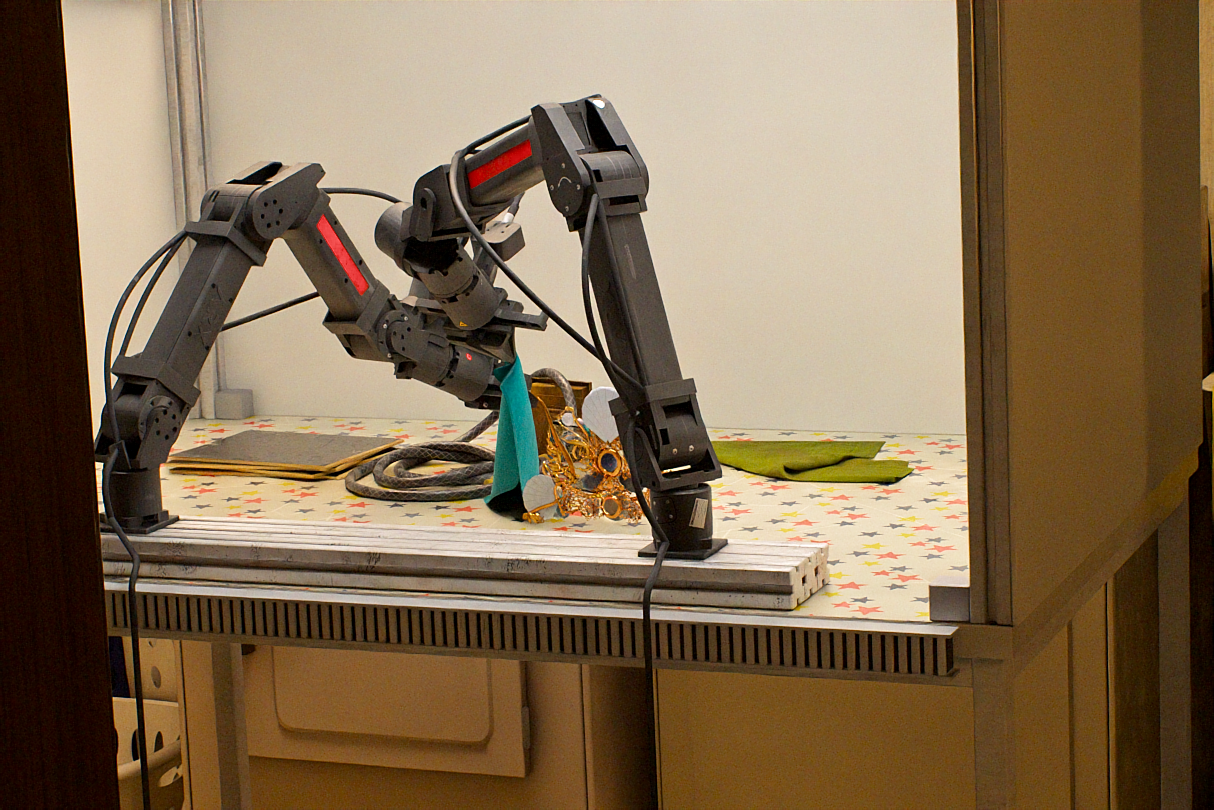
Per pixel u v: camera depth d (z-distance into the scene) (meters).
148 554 3.166
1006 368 2.777
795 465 3.545
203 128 4.054
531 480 3.342
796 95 3.757
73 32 3.818
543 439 3.700
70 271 1.104
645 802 4.588
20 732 1.082
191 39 4.014
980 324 2.783
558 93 3.873
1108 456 3.159
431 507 3.463
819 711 4.315
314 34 3.986
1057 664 4.168
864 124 3.731
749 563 2.943
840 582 3.017
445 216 3.186
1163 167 3.387
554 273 3.919
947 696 4.238
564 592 2.995
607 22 3.832
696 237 3.838
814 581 2.971
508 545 3.063
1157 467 3.396
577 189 2.985
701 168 3.820
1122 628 4.171
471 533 3.126
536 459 3.418
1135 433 3.282
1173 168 3.440
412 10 3.928
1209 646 4.740
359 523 3.199
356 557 3.074
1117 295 3.181
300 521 3.222
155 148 4.013
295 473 3.649
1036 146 2.837
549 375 3.681
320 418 4.070
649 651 2.892
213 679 4.169
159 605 3.121
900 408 3.778
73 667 1.113
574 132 3.009
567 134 3.003
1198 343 3.604
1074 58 2.972
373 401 4.049
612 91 3.846
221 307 3.270
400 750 4.482
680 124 3.820
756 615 2.910
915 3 3.681
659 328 2.998
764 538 3.229
